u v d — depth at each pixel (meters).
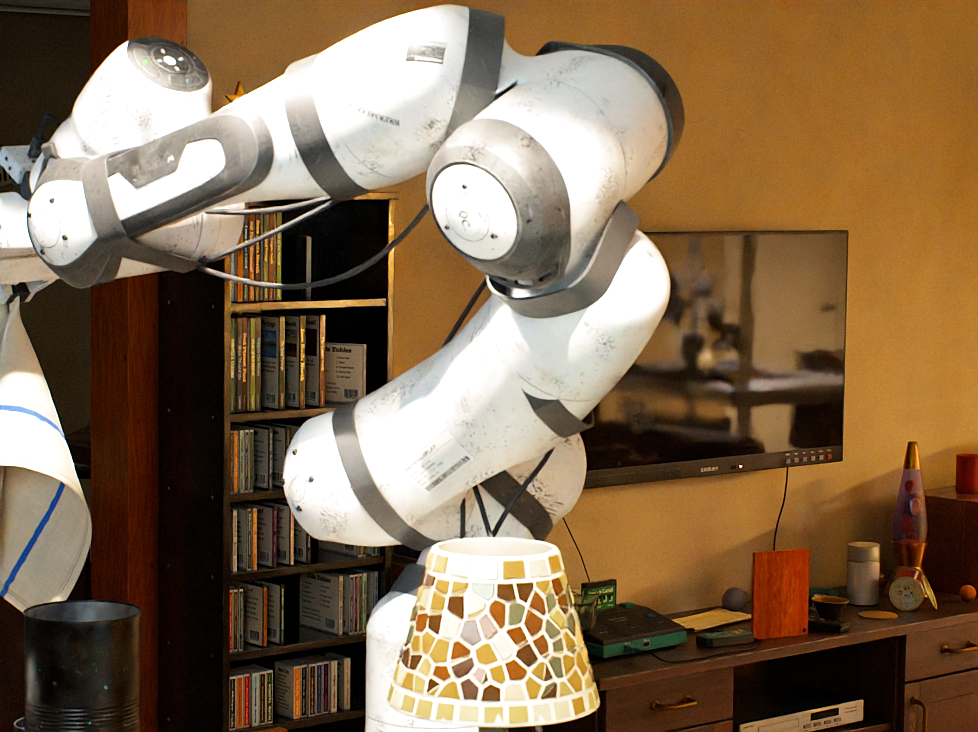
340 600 4.782
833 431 5.908
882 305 6.193
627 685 4.959
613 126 1.548
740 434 5.685
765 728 5.339
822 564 6.111
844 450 6.135
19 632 4.765
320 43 4.942
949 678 5.678
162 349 4.702
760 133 5.840
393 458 1.704
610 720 4.937
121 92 1.805
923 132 6.251
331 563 4.741
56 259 1.754
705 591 5.830
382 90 1.587
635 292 1.578
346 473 1.705
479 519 1.775
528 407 1.644
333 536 1.729
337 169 1.642
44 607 2.027
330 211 4.921
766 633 5.359
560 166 1.509
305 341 4.732
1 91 8.211
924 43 6.227
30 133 8.297
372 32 1.614
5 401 1.978
